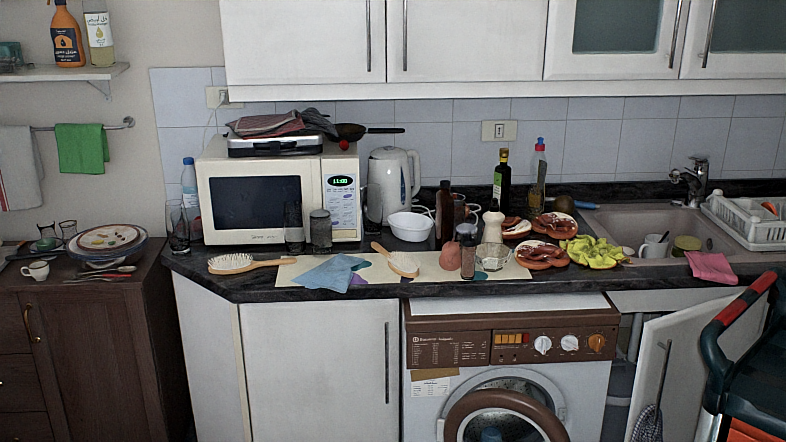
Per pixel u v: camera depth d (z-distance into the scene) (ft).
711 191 8.337
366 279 6.443
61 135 7.343
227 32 6.197
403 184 7.431
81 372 7.553
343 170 6.795
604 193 8.254
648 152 8.152
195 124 7.664
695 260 6.675
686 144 8.143
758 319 6.786
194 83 7.484
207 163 6.675
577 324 6.211
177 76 7.442
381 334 6.609
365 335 6.601
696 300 6.774
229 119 7.668
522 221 7.452
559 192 8.211
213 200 6.886
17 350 7.361
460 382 6.464
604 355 6.384
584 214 7.847
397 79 6.474
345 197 6.904
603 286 6.463
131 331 7.359
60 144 7.377
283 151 6.734
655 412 6.327
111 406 7.758
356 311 6.489
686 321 6.235
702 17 6.415
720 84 6.758
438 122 7.843
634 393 6.330
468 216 7.839
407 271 6.489
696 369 6.597
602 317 6.199
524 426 7.645
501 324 6.158
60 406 7.683
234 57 6.285
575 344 6.264
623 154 8.141
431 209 8.033
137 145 7.741
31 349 7.380
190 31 7.289
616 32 6.450
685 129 8.067
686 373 6.543
